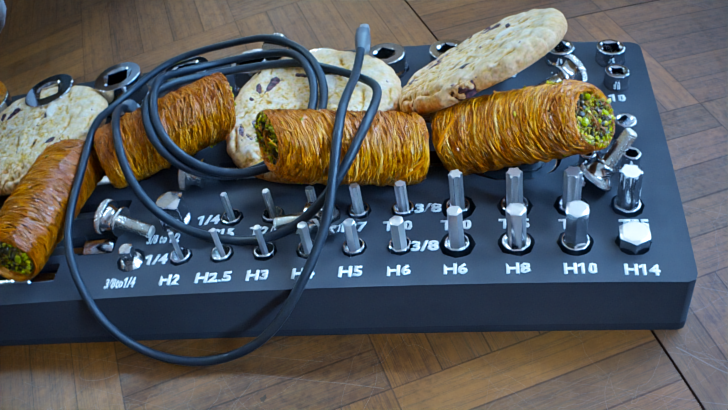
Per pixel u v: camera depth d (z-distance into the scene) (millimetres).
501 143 369
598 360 376
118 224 395
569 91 354
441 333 392
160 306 383
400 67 453
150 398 386
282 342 398
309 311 383
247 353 384
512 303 372
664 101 481
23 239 368
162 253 392
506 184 375
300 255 382
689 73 497
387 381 379
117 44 588
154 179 426
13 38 629
